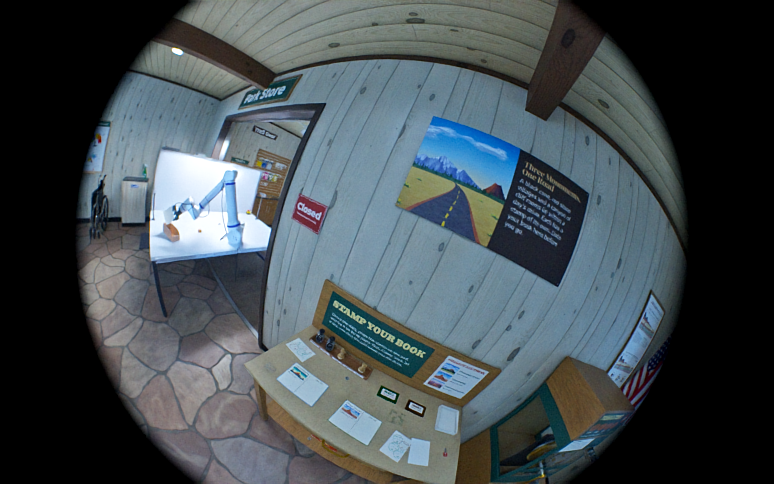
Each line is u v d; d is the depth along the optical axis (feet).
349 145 2.968
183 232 3.945
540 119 1.761
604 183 1.363
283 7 1.068
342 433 1.431
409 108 2.548
